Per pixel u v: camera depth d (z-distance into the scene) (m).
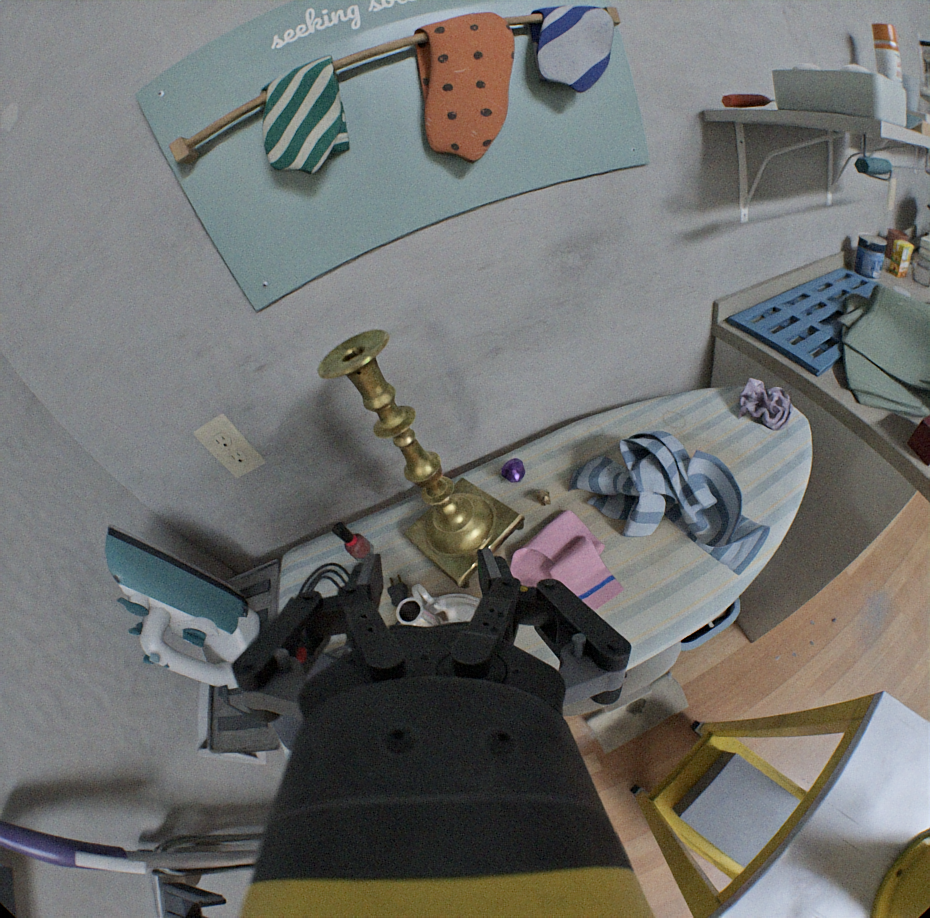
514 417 0.642
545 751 0.052
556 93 0.314
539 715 0.063
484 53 0.237
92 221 0.247
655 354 0.641
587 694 0.098
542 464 0.549
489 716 0.058
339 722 0.056
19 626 0.194
